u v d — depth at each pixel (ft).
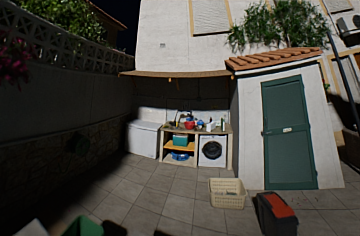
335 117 4.622
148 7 16.886
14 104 3.399
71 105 6.020
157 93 11.625
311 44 7.662
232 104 7.915
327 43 7.339
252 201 2.693
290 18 9.791
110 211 2.691
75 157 4.736
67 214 2.186
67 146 4.649
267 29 10.223
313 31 8.102
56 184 3.206
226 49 11.458
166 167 6.123
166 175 5.296
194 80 11.151
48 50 5.892
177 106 10.426
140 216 2.614
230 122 7.893
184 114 9.829
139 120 10.238
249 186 3.421
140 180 4.794
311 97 4.453
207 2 14.390
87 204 2.804
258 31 10.528
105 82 9.229
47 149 3.730
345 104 4.742
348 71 5.604
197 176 5.009
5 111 2.985
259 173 3.620
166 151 7.905
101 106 8.152
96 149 6.209
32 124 3.723
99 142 6.681
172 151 7.557
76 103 6.377
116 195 3.557
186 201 3.323
